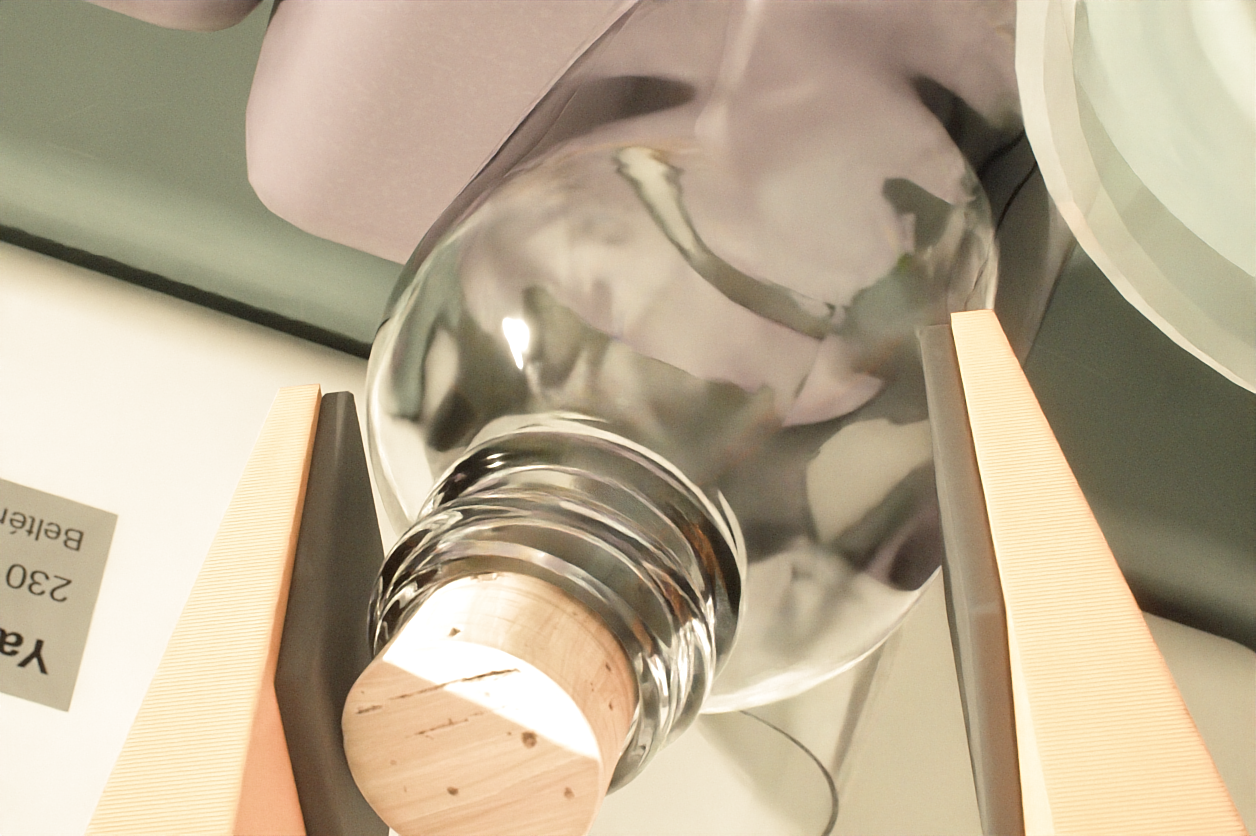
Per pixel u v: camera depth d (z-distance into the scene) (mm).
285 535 182
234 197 526
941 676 526
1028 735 161
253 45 545
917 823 509
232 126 534
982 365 189
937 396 188
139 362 502
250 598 176
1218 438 576
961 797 514
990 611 168
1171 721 154
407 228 393
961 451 183
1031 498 175
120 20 538
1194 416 577
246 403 506
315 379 514
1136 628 162
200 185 525
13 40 527
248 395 506
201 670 170
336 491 189
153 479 492
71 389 495
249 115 396
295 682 171
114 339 503
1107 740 153
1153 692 156
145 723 166
